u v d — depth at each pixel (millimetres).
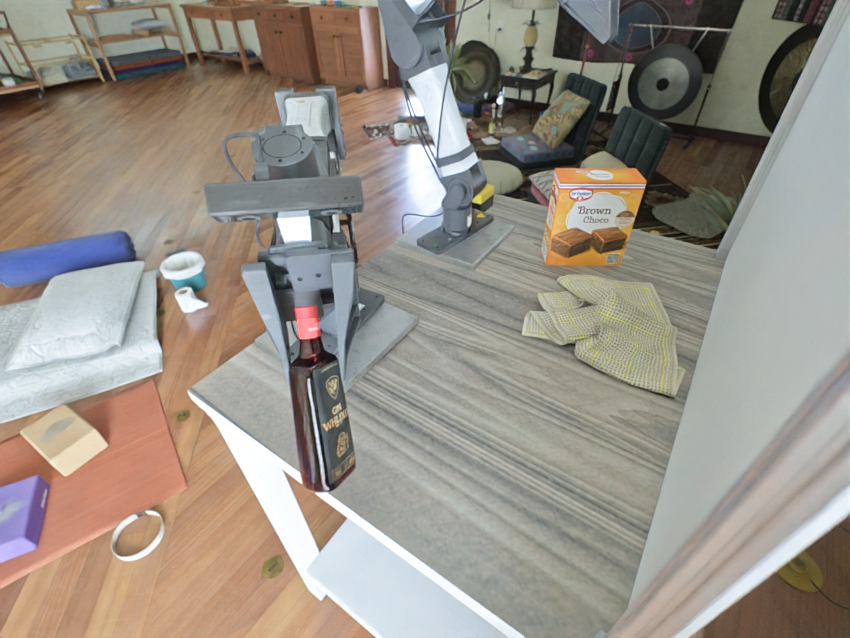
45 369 1815
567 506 508
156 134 4345
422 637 940
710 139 3966
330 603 1198
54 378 1809
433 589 1010
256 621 1169
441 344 720
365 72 5385
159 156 3871
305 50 5658
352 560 1061
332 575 1036
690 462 421
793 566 653
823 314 241
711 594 223
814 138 488
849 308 211
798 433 154
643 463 549
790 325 291
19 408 1731
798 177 485
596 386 646
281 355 410
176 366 1896
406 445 574
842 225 272
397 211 2983
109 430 1641
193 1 6992
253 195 351
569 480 533
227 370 683
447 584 458
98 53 6399
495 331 742
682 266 882
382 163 3658
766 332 344
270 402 633
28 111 5064
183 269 2350
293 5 5506
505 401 627
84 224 2913
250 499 1429
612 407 616
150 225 2887
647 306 782
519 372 670
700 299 799
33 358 1808
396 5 712
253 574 1257
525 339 726
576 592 441
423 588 1012
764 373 303
